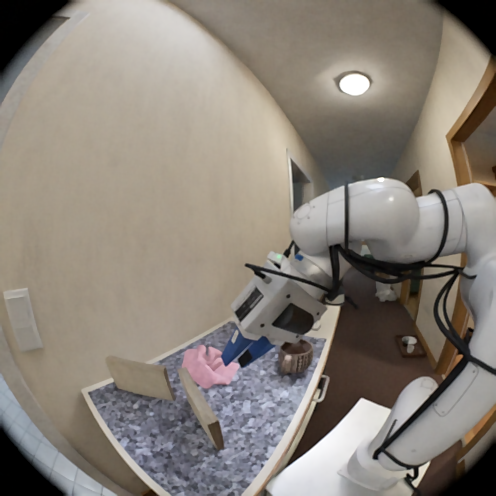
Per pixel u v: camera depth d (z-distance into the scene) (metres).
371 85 1.033
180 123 0.612
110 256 0.431
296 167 2.019
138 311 0.503
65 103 0.218
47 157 0.229
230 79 0.864
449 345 0.856
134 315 0.489
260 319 0.228
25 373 0.133
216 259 0.844
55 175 0.264
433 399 0.070
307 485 0.157
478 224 0.095
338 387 1.204
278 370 0.490
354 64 0.845
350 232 0.183
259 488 0.129
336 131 2.002
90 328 0.356
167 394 0.339
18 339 0.148
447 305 1.051
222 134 0.847
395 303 2.793
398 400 0.165
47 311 0.251
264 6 0.432
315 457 0.235
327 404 1.039
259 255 1.204
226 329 0.778
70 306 0.313
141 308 0.514
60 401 0.197
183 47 0.513
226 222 0.905
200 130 0.713
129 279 0.484
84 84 0.242
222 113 0.833
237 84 0.932
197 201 0.733
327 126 1.914
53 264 0.280
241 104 0.985
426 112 0.997
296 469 0.209
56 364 0.235
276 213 1.446
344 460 0.203
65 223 0.309
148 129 0.496
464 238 0.113
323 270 0.241
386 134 1.805
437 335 1.123
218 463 0.183
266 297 0.228
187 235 0.693
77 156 0.309
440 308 1.184
